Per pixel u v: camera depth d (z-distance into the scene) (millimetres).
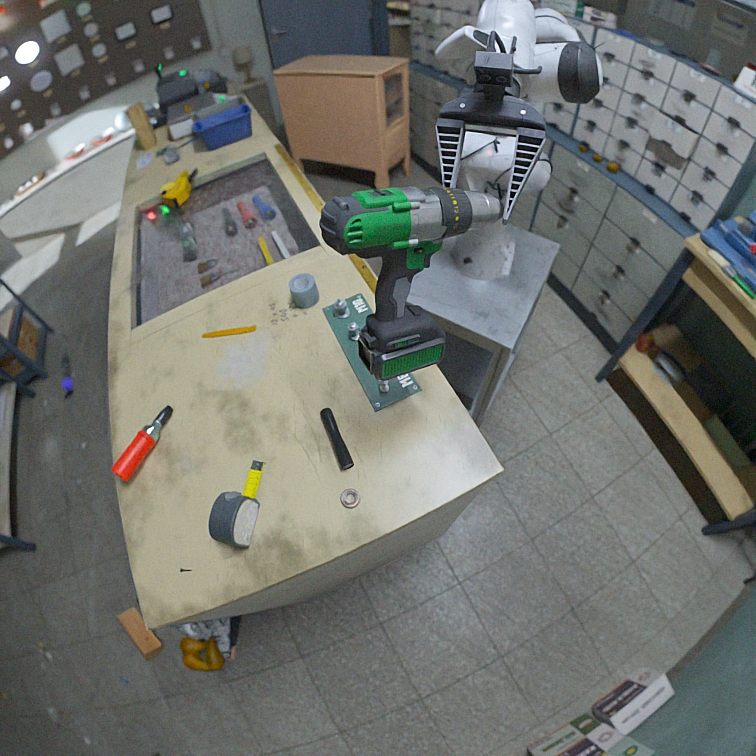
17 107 1708
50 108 1939
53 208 2488
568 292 1840
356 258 818
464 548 1325
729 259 831
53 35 1442
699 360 1433
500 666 1087
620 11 916
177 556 509
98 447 1590
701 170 933
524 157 381
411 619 1201
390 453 589
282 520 539
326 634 1181
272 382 665
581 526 1328
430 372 660
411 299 977
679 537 1248
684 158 973
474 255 951
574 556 1271
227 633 1112
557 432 1540
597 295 1622
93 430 1641
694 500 1318
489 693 1037
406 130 2253
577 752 725
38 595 1176
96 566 1284
